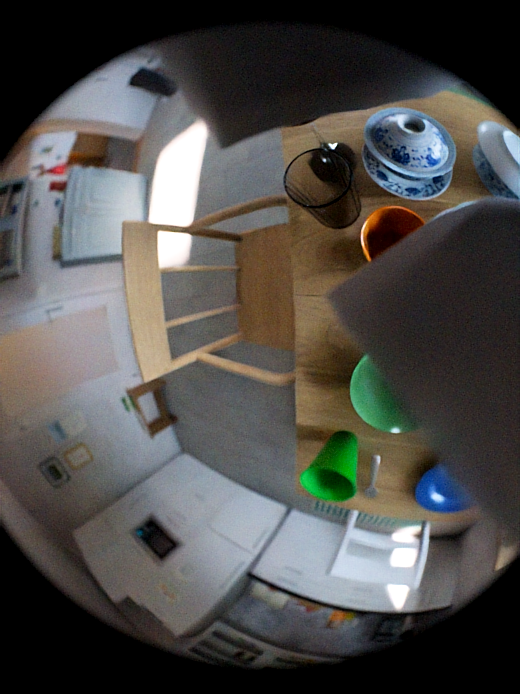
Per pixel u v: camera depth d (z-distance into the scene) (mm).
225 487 1979
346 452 252
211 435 1953
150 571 812
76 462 1232
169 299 1640
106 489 1490
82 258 1111
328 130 176
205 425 1944
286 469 1535
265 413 1437
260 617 697
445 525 864
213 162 1027
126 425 1877
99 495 1384
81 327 1411
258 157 885
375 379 254
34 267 854
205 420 1908
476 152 74
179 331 1682
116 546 935
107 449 1616
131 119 990
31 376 933
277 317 542
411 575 266
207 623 482
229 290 1275
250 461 1755
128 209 1334
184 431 2295
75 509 1036
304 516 1622
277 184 902
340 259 241
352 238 224
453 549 677
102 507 1366
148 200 1474
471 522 710
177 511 1578
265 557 1158
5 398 644
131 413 1948
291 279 490
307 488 251
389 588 618
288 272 488
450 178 116
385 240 202
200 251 1306
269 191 938
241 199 1033
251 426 1565
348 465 228
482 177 88
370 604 525
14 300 725
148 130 1223
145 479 2023
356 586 745
